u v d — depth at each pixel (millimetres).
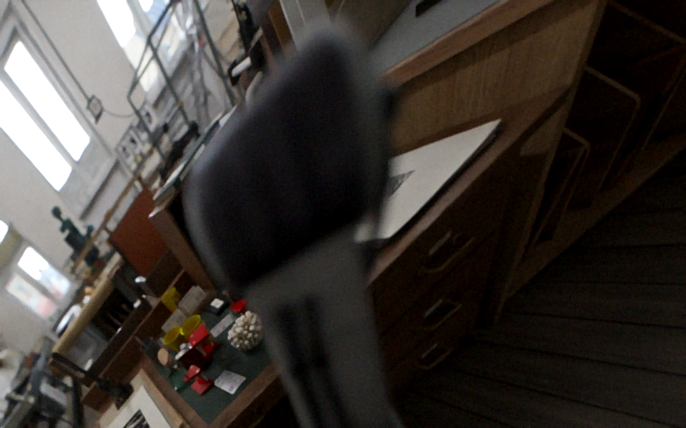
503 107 529
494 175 514
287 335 149
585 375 698
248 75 3351
